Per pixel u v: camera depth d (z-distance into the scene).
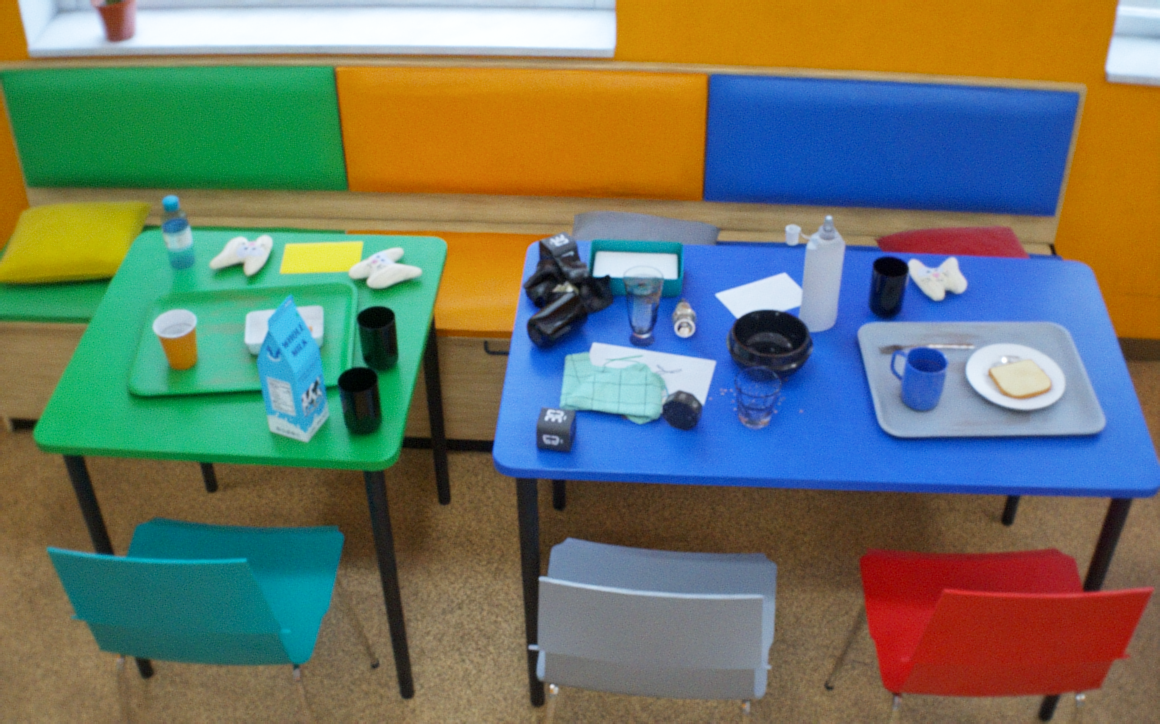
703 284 2.881
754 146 3.429
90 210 3.448
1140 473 2.444
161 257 2.966
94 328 2.776
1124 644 2.256
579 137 3.445
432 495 3.464
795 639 3.110
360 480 3.504
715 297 2.847
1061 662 2.285
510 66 3.373
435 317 3.292
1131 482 2.427
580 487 3.485
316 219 3.686
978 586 2.634
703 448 2.504
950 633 2.221
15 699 2.954
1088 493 2.428
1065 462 2.469
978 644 2.240
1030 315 2.802
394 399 2.607
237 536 2.735
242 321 2.786
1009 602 2.136
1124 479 2.433
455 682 3.020
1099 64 3.296
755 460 2.480
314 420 2.521
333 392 2.623
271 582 2.650
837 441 2.516
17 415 3.568
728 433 2.534
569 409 2.579
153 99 3.435
